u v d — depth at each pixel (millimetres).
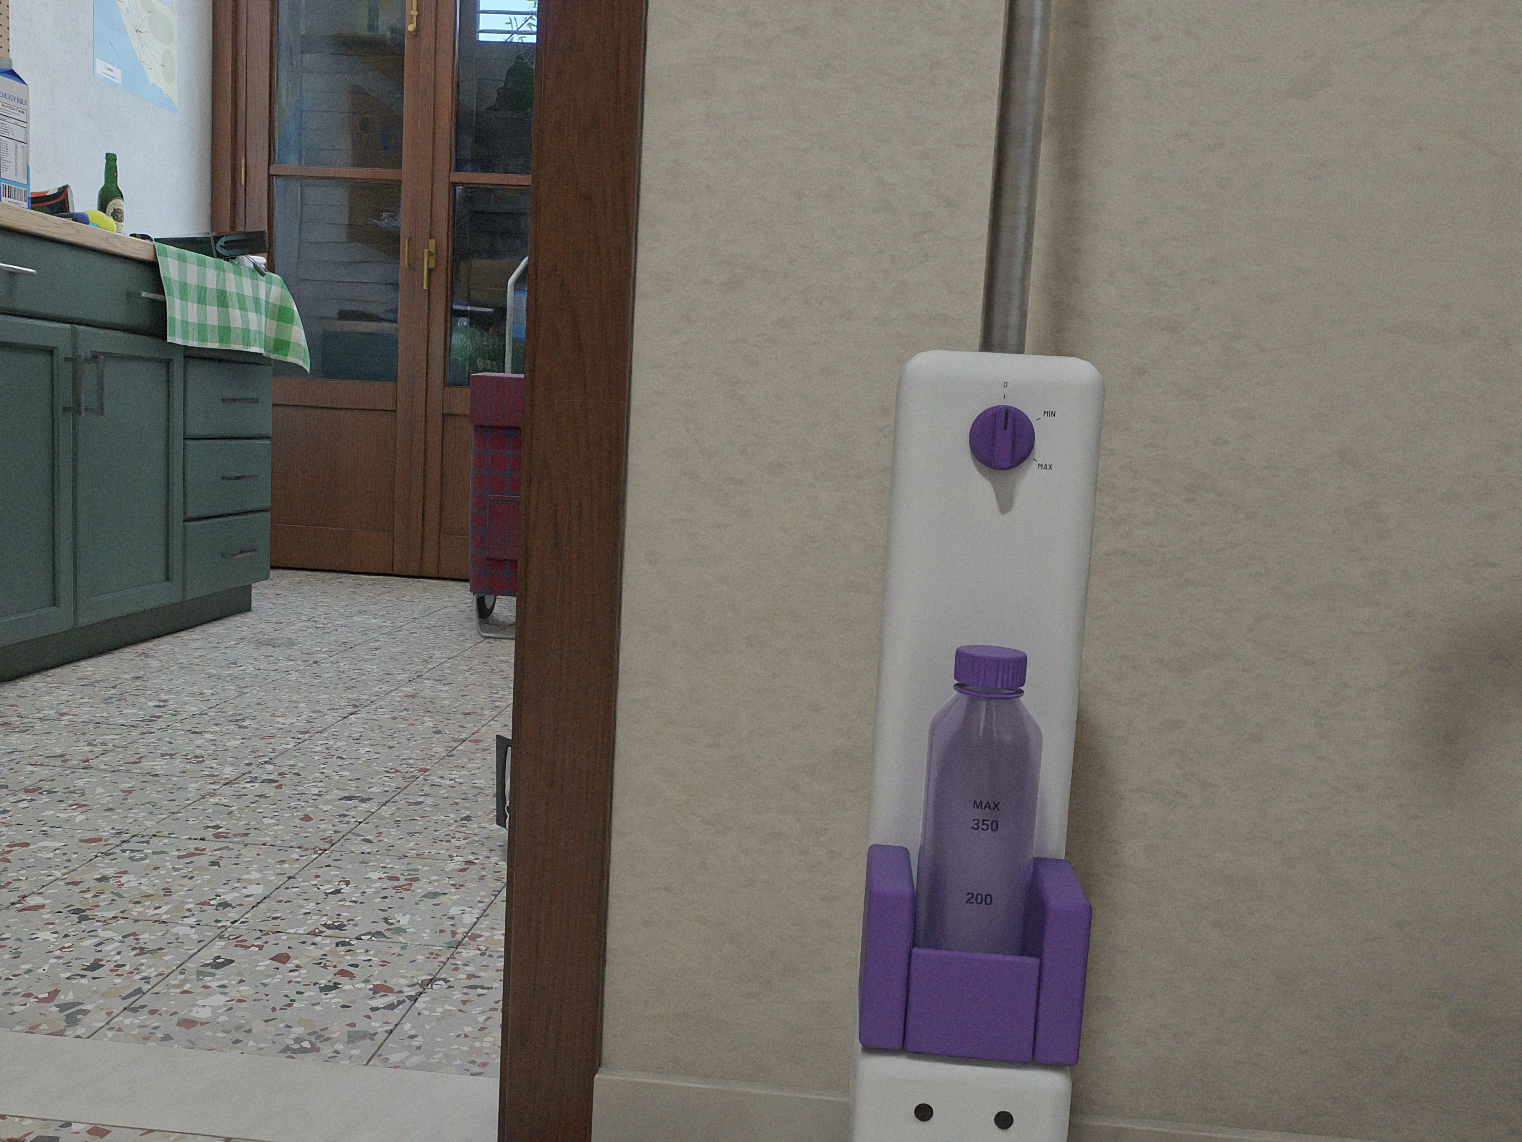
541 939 907
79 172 3353
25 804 1695
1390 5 806
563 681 885
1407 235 820
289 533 4146
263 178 4022
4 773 1824
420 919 1388
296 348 3283
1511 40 803
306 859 1550
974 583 669
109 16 3438
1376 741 858
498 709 2386
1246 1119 894
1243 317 834
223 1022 1135
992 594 669
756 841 900
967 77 831
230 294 2987
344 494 4128
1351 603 849
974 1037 625
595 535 872
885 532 868
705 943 911
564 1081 918
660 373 869
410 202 3994
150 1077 1035
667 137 851
